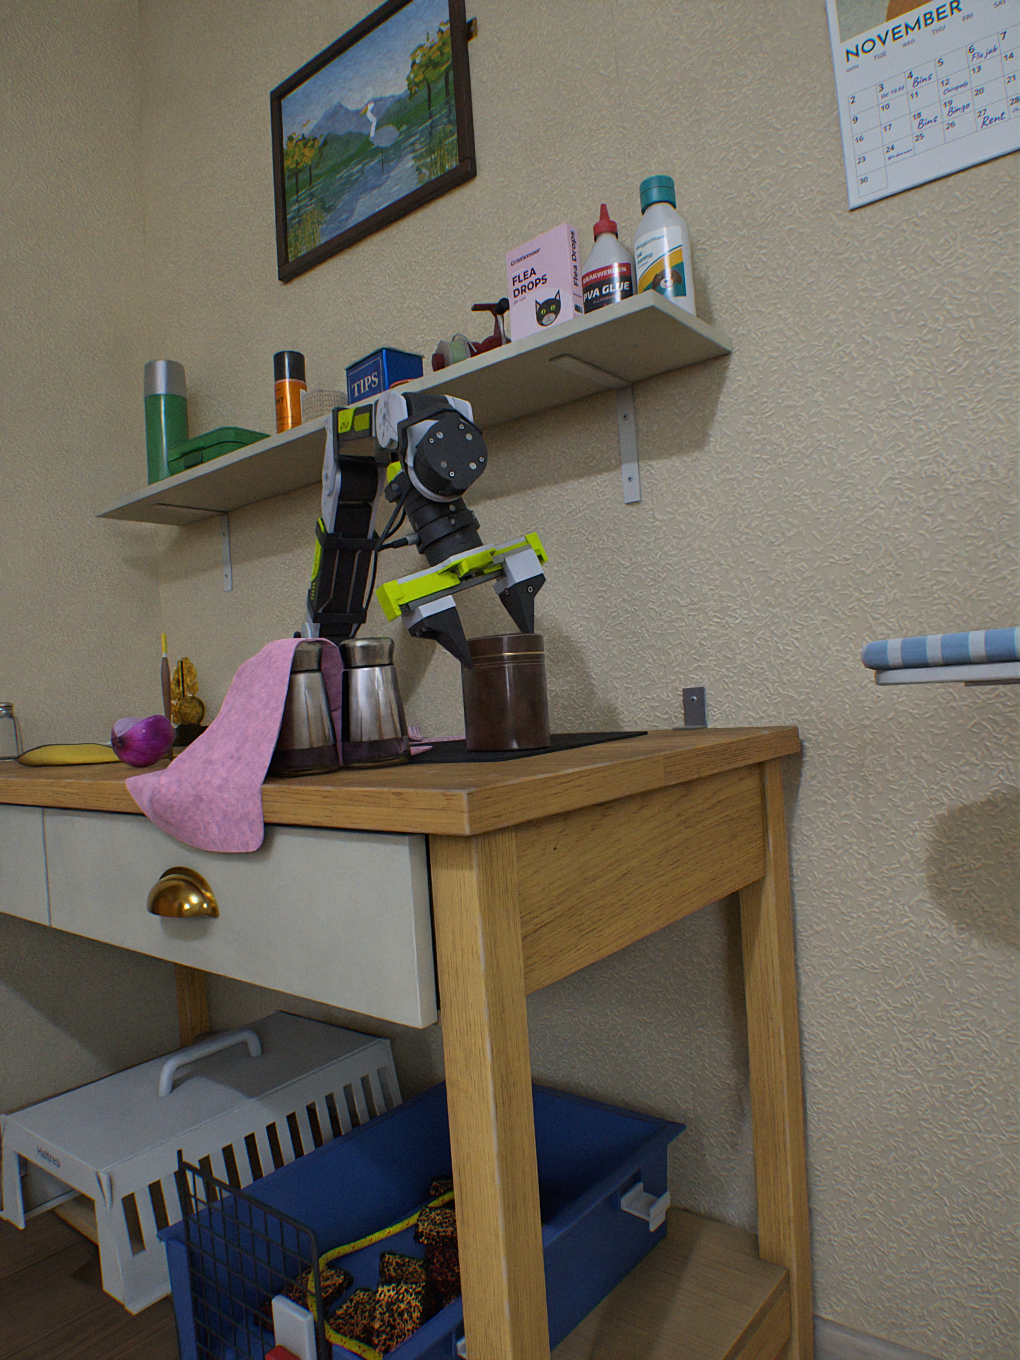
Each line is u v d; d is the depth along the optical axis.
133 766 1.068
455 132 1.299
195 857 0.774
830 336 0.970
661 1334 0.867
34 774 1.031
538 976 0.643
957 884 0.903
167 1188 1.006
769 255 1.011
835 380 0.968
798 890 1.012
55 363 1.718
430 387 1.095
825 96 0.962
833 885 0.986
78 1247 1.392
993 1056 0.883
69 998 1.660
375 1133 1.081
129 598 1.812
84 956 1.688
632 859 0.752
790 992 0.975
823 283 0.973
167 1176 1.010
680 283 0.968
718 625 1.066
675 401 1.094
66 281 1.742
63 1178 1.012
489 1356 0.593
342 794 0.628
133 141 1.871
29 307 1.682
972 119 0.864
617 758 0.709
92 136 1.798
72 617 1.717
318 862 0.666
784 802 1.020
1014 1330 0.870
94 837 0.894
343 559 1.158
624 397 1.131
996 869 0.880
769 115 1.003
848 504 0.964
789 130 0.989
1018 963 0.868
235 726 0.727
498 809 0.578
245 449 1.340
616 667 1.159
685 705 1.091
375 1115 1.355
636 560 1.136
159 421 1.633
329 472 1.079
